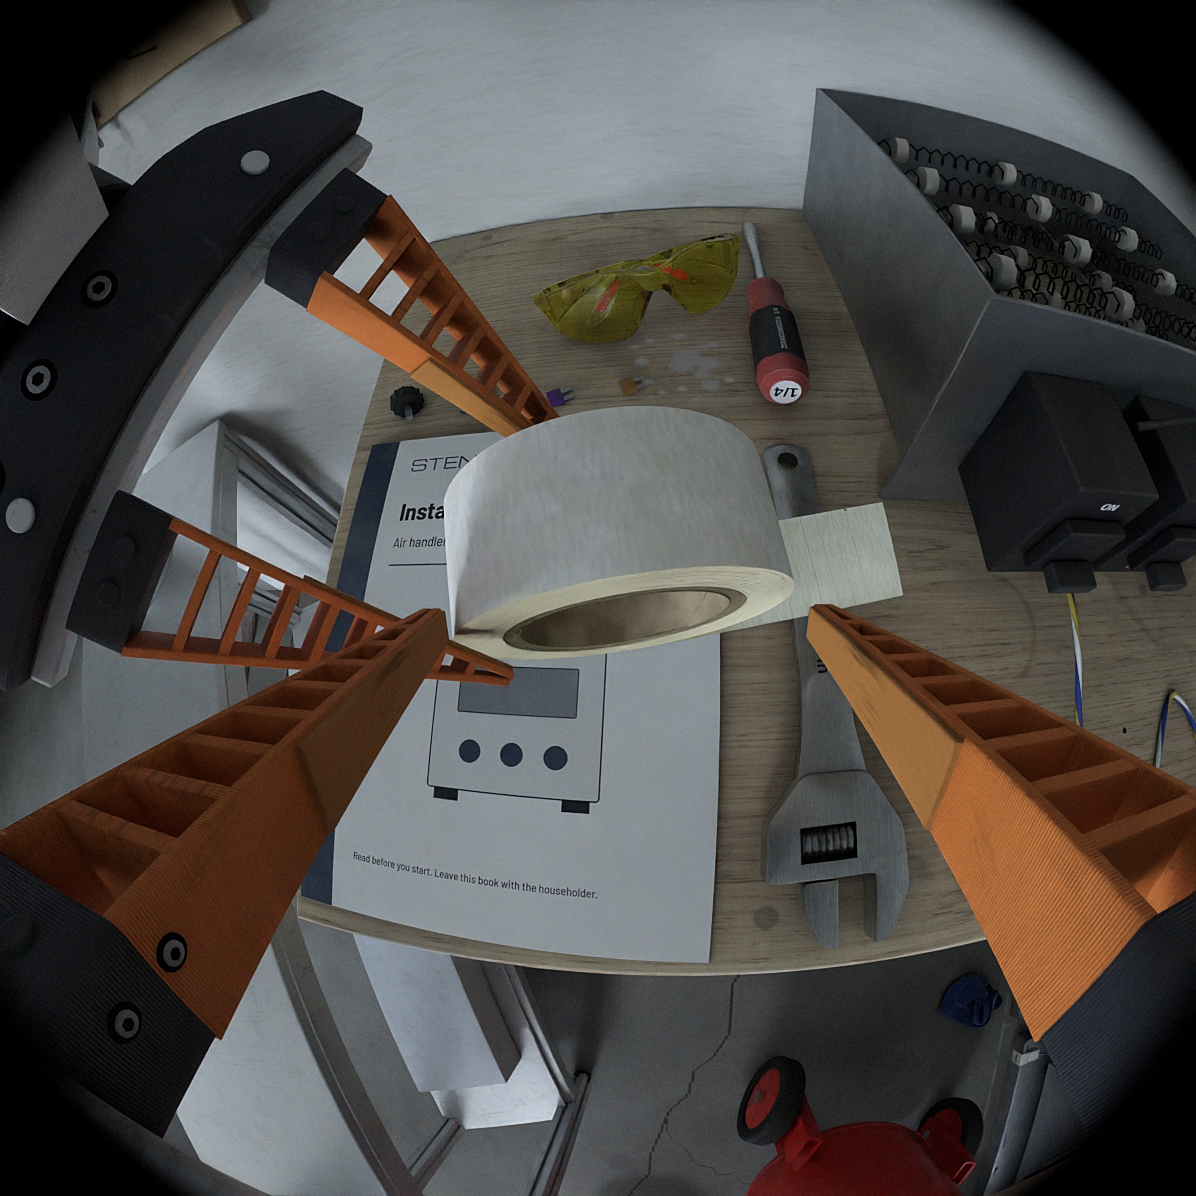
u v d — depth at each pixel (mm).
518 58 234
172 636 81
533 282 348
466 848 227
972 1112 564
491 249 372
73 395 51
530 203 362
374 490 299
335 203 75
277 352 506
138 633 76
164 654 70
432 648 93
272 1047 324
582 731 238
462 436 302
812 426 276
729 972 196
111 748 449
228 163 57
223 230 61
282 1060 319
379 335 94
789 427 278
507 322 336
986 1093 655
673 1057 833
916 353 214
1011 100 194
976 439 199
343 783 58
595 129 295
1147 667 201
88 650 502
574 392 305
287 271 77
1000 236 312
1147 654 203
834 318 302
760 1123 630
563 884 217
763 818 217
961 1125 557
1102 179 214
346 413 634
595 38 220
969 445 204
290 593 86
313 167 72
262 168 61
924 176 226
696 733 231
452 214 367
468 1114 709
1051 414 144
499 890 219
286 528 968
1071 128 191
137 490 578
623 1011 884
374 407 327
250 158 59
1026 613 225
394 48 212
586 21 207
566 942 208
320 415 632
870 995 816
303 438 680
